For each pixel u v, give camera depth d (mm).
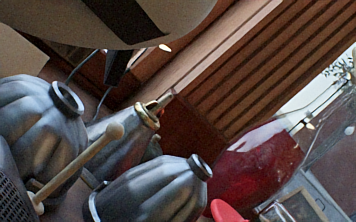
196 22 123
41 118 379
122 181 463
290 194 4297
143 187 444
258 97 809
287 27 741
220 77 749
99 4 99
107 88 768
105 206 452
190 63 749
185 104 745
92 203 463
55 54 710
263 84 788
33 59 522
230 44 721
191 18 119
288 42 760
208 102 768
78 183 503
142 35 113
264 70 770
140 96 778
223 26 748
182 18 116
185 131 773
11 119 369
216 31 751
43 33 112
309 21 754
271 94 805
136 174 461
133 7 101
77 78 740
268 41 747
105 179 527
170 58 778
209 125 787
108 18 104
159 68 782
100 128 536
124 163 534
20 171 370
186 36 764
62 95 422
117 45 117
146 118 534
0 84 401
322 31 768
